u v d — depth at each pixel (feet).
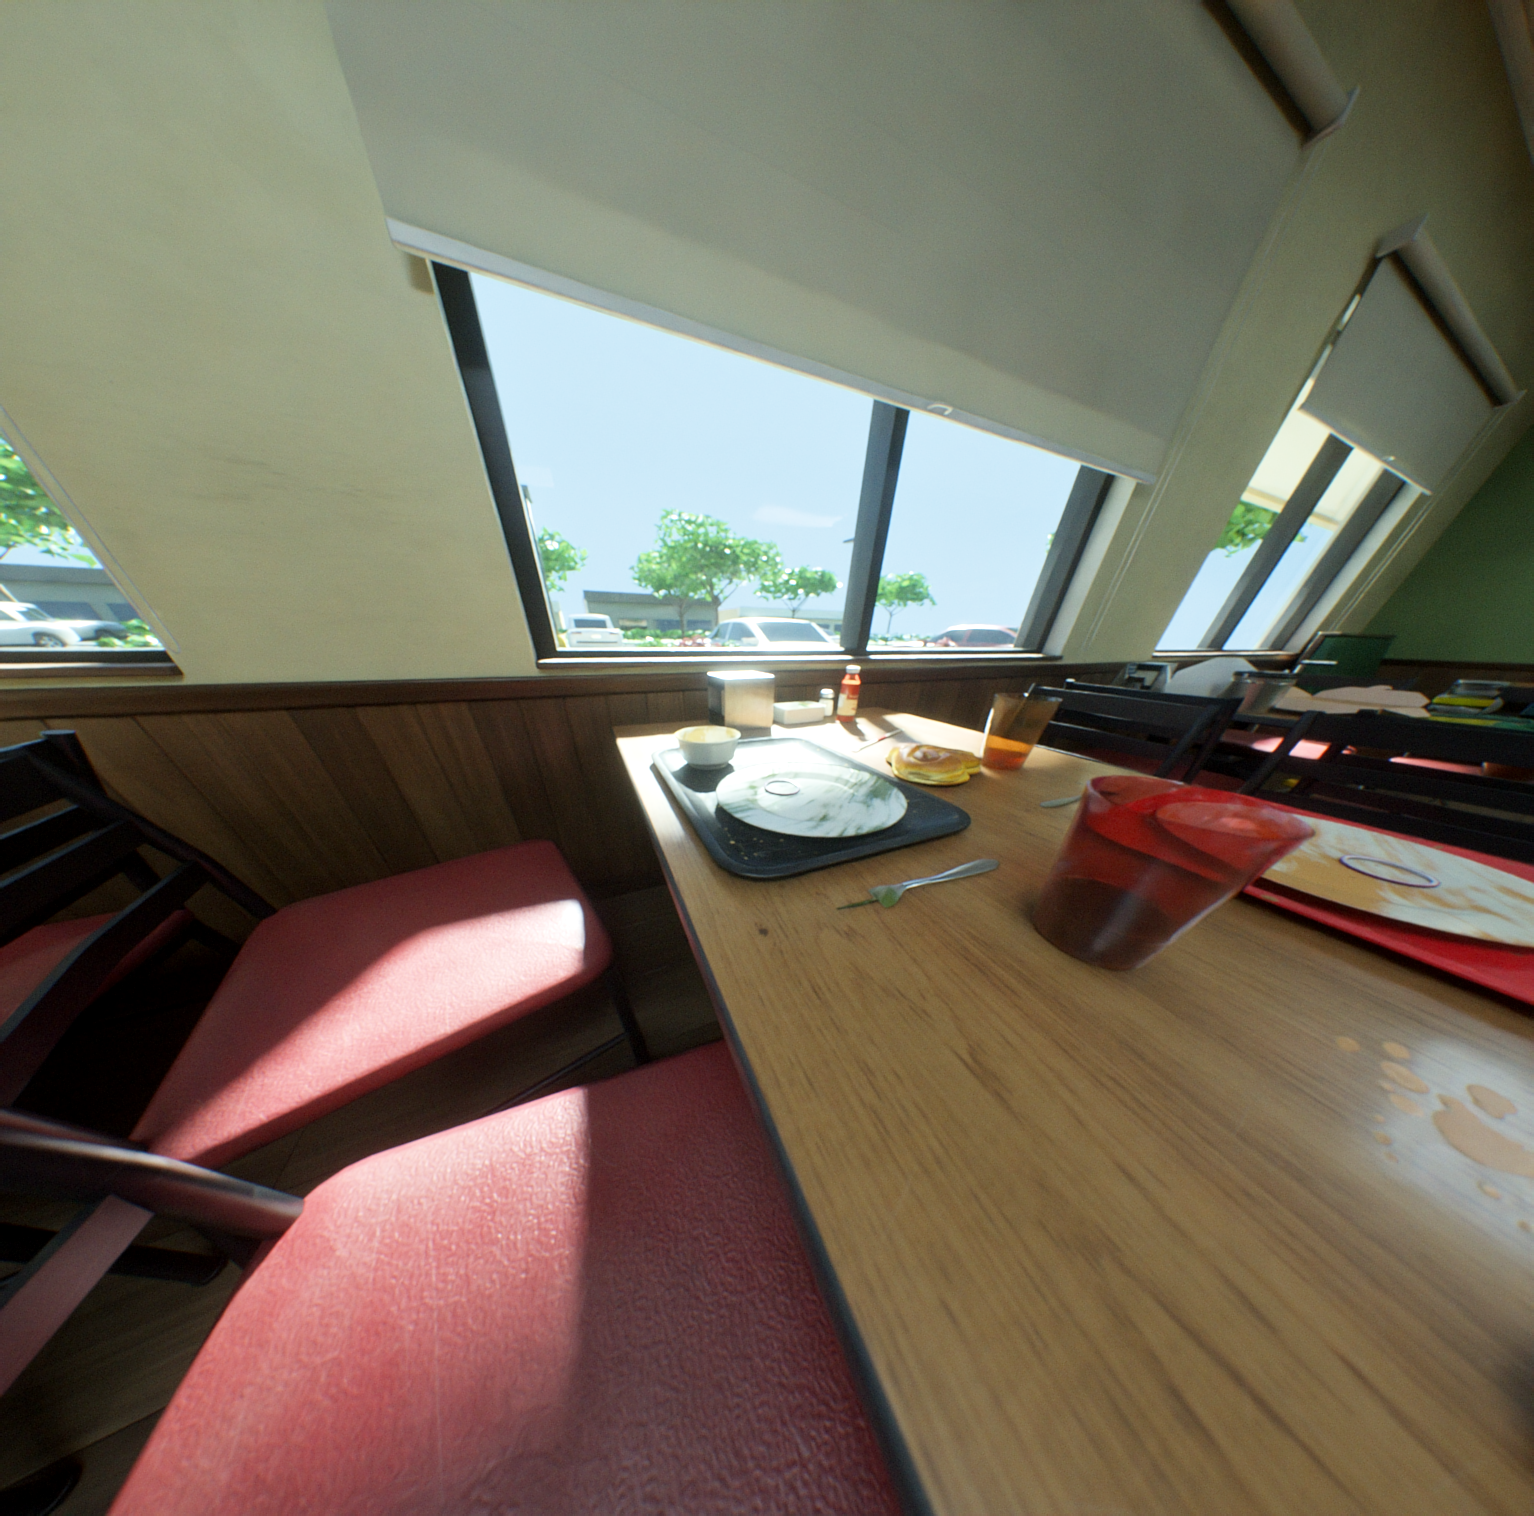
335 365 1.695
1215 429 3.932
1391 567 7.554
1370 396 4.511
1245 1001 0.732
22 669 1.738
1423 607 8.012
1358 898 0.951
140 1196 0.682
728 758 1.873
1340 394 4.285
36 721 1.848
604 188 1.689
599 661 2.676
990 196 2.232
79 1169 0.630
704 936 0.866
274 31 1.320
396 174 1.485
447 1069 2.301
